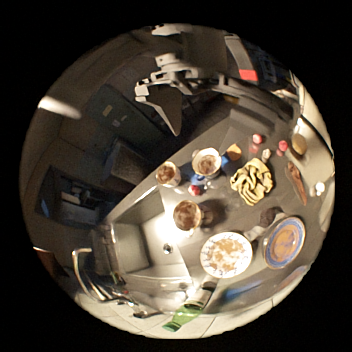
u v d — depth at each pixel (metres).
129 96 1.279
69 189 2.154
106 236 0.585
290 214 0.126
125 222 0.658
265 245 0.145
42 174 0.472
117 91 1.021
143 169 1.368
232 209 0.237
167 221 0.636
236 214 0.226
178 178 0.327
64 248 0.453
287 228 0.115
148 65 0.838
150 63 0.808
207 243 0.223
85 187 2.537
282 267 0.064
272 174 0.193
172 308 0.122
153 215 0.691
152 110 1.717
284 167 0.169
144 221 0.744
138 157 1.335
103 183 1.065
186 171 0.366
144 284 0.273
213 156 0.278
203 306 0.083
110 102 0.987
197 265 0.223
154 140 1.947
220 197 0.268
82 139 1.437
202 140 0.374
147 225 0.721
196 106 1.567
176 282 0.223
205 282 0.182
